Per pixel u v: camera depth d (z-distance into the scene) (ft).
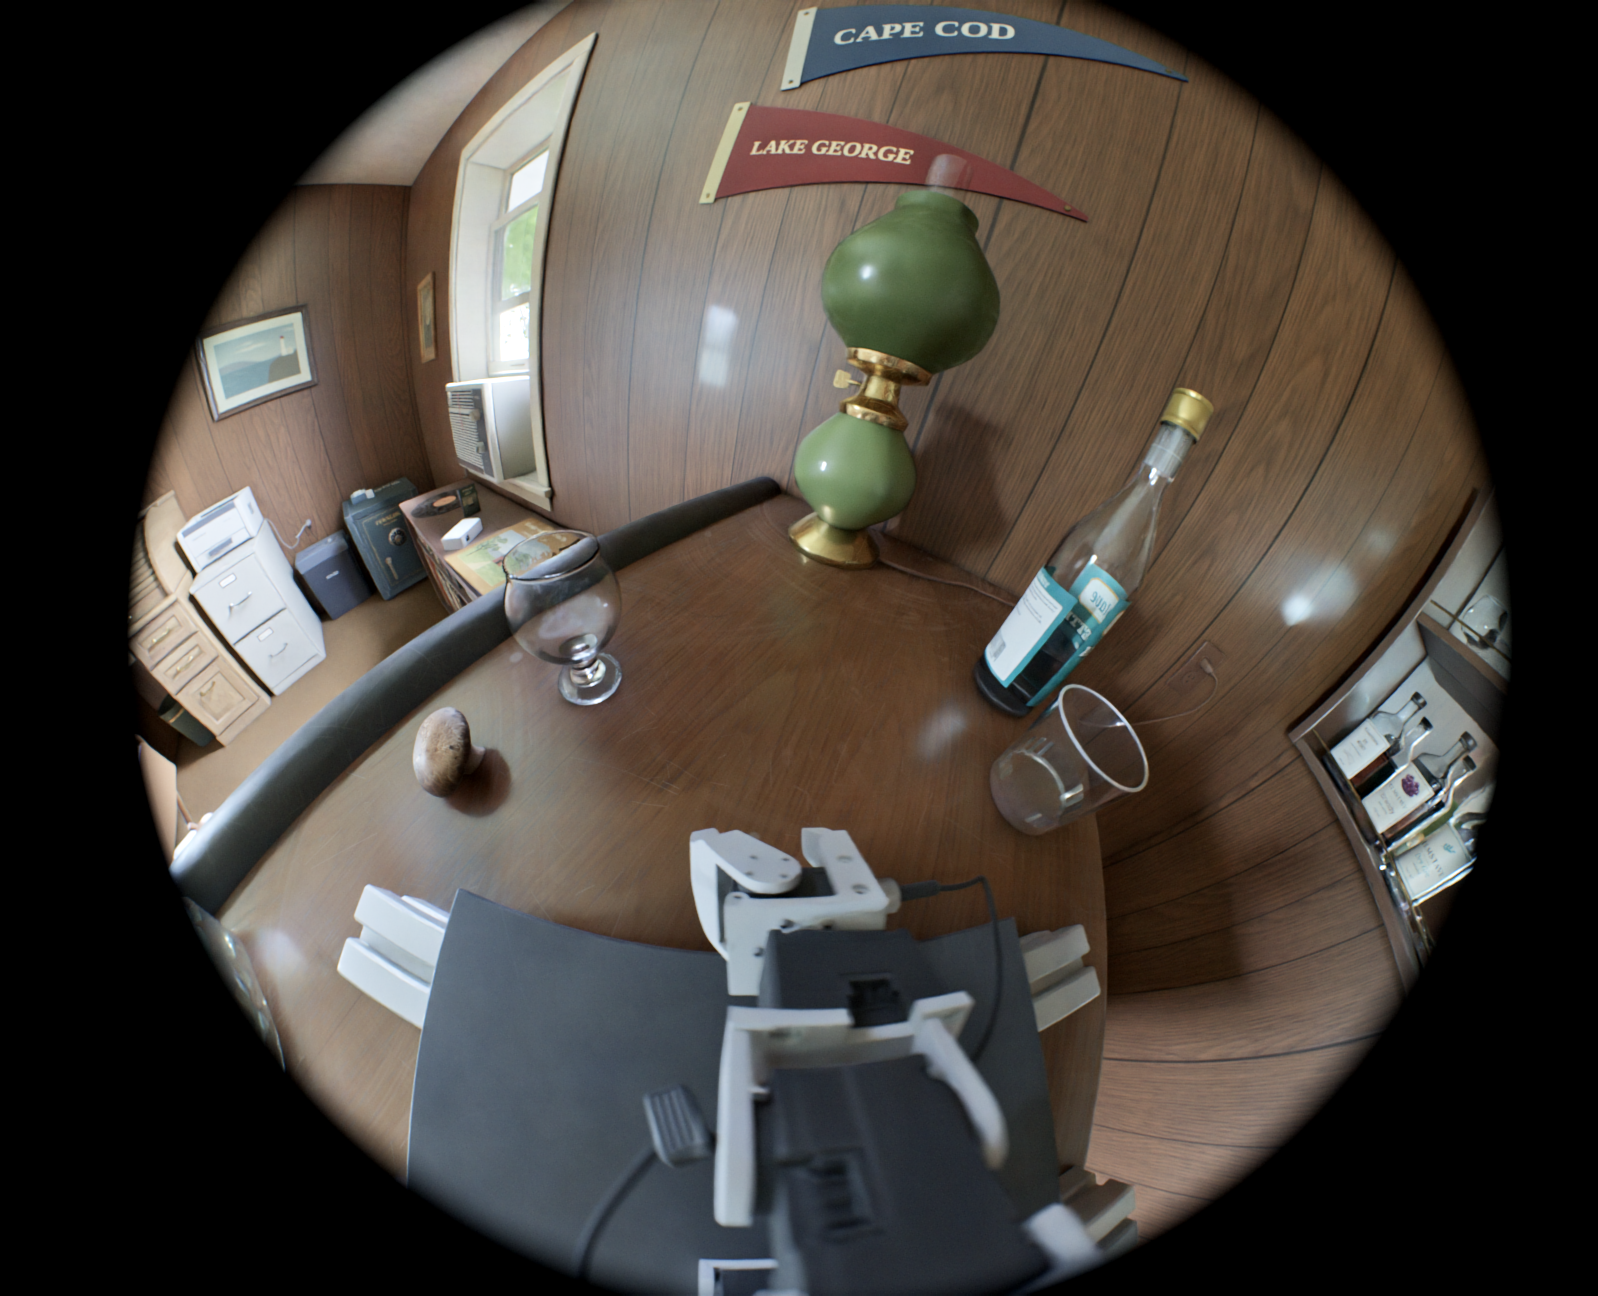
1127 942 1.584
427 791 0.297
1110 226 0.468
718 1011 0.207
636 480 2.135
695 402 1.643
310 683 1.734
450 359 2.107
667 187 0.823
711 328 1.348
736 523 1.362
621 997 0.188
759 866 0.232
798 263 1.032
